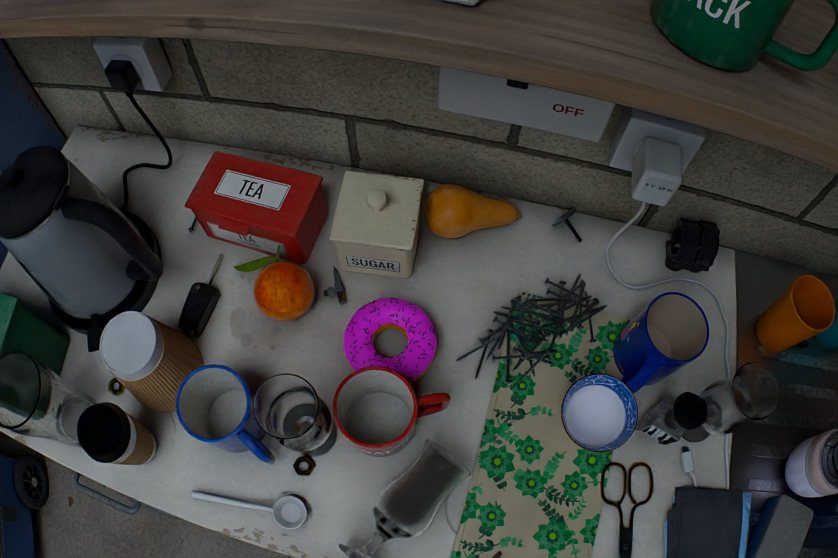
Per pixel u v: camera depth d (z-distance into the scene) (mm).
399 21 295
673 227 726
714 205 660
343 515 572
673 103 285
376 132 699
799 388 631
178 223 730
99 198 579
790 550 509
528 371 633
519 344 661
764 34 256
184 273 697
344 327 670
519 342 662
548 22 298
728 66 281
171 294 684
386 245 623
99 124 806
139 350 537
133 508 634
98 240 571
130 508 635
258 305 629
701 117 288
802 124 274
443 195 676
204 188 659
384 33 293
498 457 602
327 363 650
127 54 587
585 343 662
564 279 702
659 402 578
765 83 287
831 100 286
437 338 666
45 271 534
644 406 629
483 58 294
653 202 553
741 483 581
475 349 650
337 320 674
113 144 794
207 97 698
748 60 276
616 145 574
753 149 553
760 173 582
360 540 560
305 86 646
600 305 687
